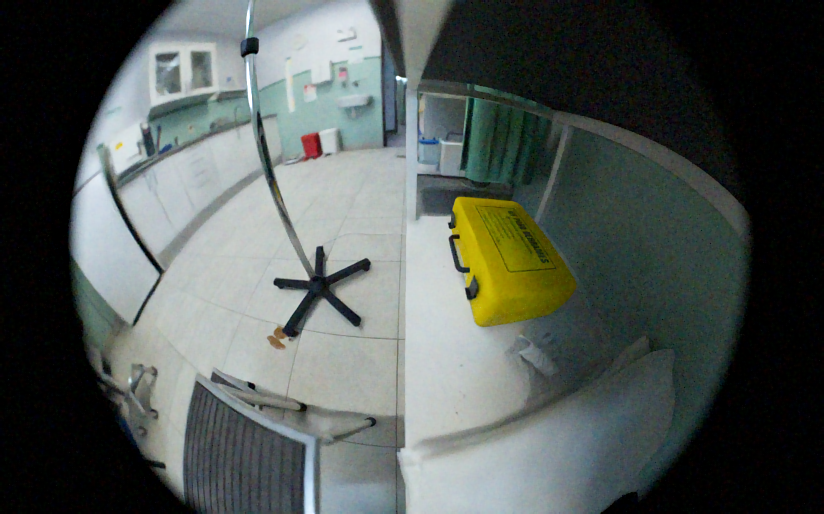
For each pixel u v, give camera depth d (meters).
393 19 0.078
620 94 0.066
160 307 0.349
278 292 0.615
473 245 0.352
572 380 0.201
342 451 0.242
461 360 0.277
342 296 0.628
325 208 1.109
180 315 0.389
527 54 0.106
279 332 0.488
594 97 0.126
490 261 0.308
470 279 0.362
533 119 0.453
